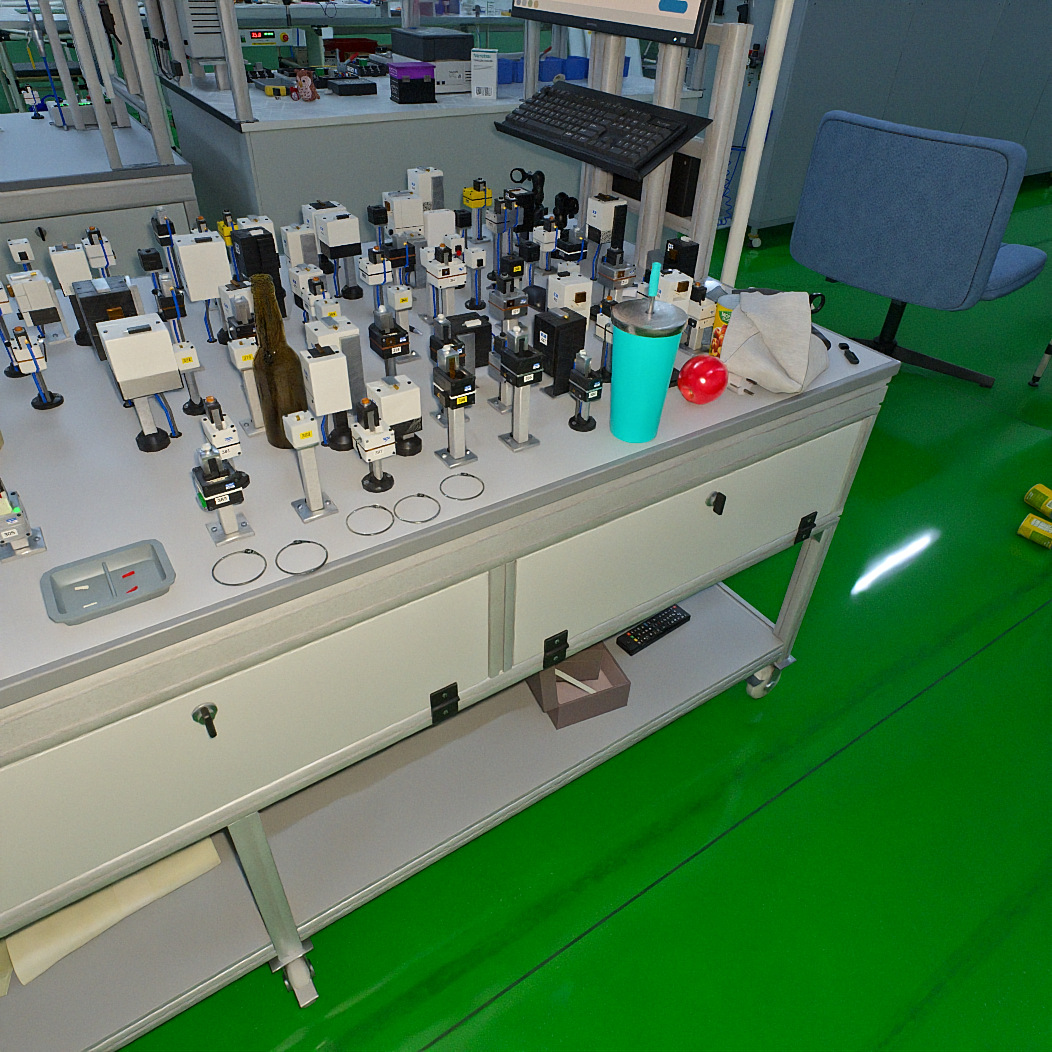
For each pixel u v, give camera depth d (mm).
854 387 1285
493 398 1154
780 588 2193
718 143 1438
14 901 847
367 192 2567
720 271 4327
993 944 1422
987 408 3128
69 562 832
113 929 1192
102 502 920
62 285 1191
